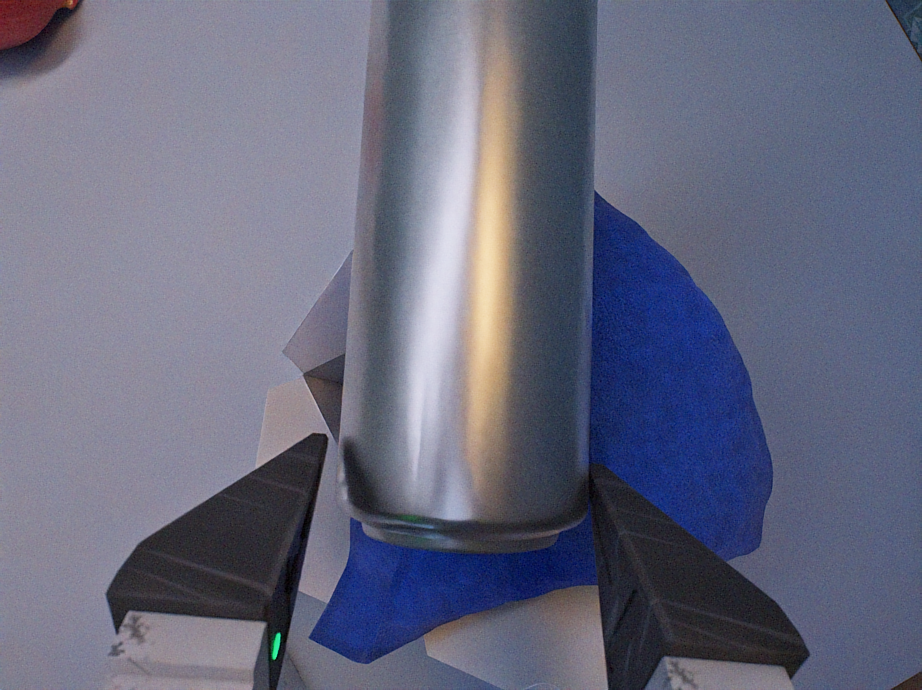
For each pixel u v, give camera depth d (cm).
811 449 35.7
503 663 25.0
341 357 29.7
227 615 10.4
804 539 35.5
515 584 22.7
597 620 24.9
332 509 27.8
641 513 14.5
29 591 35.4
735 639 11.0
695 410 22.1
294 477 13.9
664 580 12.2
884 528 35.5
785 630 11.4
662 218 36.1
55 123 36.2
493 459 13.5
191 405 35.7
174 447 35.6
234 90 36.3
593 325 22.3
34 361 35.8
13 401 35.7
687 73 36.3
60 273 35.9
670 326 22.5
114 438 35.7
